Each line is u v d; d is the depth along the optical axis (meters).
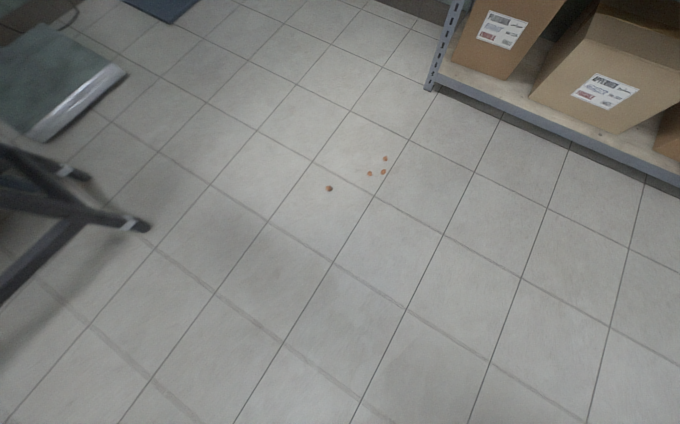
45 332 0.688
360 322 0.686
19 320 0.699
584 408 0.615
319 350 0.664
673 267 0.723
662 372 0.638
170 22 1.082
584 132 0.764
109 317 0.698
